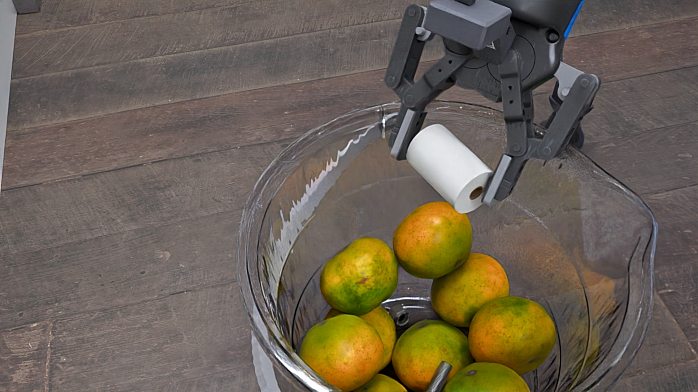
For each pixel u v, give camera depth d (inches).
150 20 44.69
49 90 40.28
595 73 41.33
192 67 41.64
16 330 30.11
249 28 44.15
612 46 43.01
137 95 40.00
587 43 43.20
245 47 42.89
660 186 35.54
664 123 38.56
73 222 33.97
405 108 19.10
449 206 25.73
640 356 29.35
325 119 38.73
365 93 40.14
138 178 35.85
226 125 38.41
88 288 31.51
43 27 44.19
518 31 17.24
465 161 18.41
